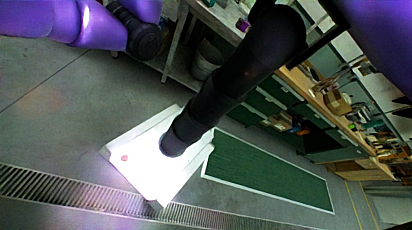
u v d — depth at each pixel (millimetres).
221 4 837
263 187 1516
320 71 1559
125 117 1047
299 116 2154
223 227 1099
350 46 1279
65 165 759
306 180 2052
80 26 219
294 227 1520
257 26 222
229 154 1449
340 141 1583
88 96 966
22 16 156
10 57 814
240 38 812
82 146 835
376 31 118
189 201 1045
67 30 208
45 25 181
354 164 2291
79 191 817
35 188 727
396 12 103
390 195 3122
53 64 926
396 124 2013
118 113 1031
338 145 1747
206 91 363
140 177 713
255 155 1661
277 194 1589
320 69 1538
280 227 1413
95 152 859
